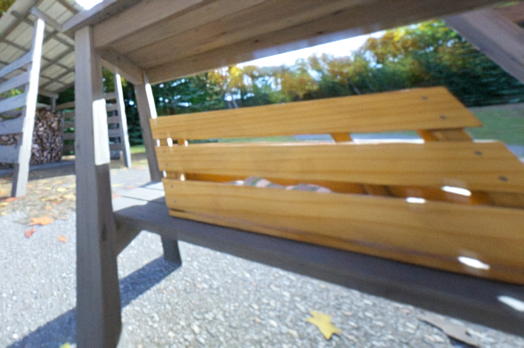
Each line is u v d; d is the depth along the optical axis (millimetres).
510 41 829
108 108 3550
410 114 229
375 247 217
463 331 345
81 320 290
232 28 595
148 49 714
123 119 3188
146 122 783
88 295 295
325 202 246
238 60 656
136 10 465
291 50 573
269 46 612
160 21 415
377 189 354
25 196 1345
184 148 370
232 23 570
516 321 146
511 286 171
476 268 182
